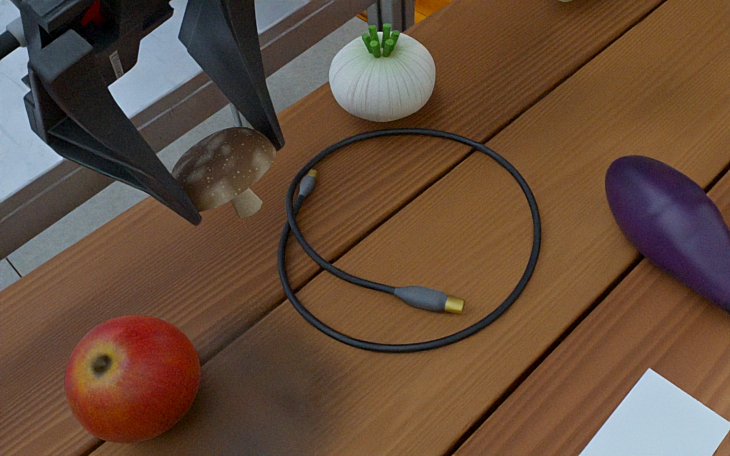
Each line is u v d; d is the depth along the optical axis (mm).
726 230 396
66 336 422
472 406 380
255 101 345
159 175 312
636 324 406
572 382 386
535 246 437
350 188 484
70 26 286
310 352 406
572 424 371
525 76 547
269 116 348
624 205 419
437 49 574
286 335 414
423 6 1963
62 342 419
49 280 449
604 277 427
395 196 477
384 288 421
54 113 297
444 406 381
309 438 374
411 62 483
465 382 389
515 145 501
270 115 348
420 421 376
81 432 383
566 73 548
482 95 536
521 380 401
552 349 413
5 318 432
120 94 592
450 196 475
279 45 667
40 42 274
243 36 318
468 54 568
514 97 533
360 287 432
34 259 1475
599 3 601
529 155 494
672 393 378
